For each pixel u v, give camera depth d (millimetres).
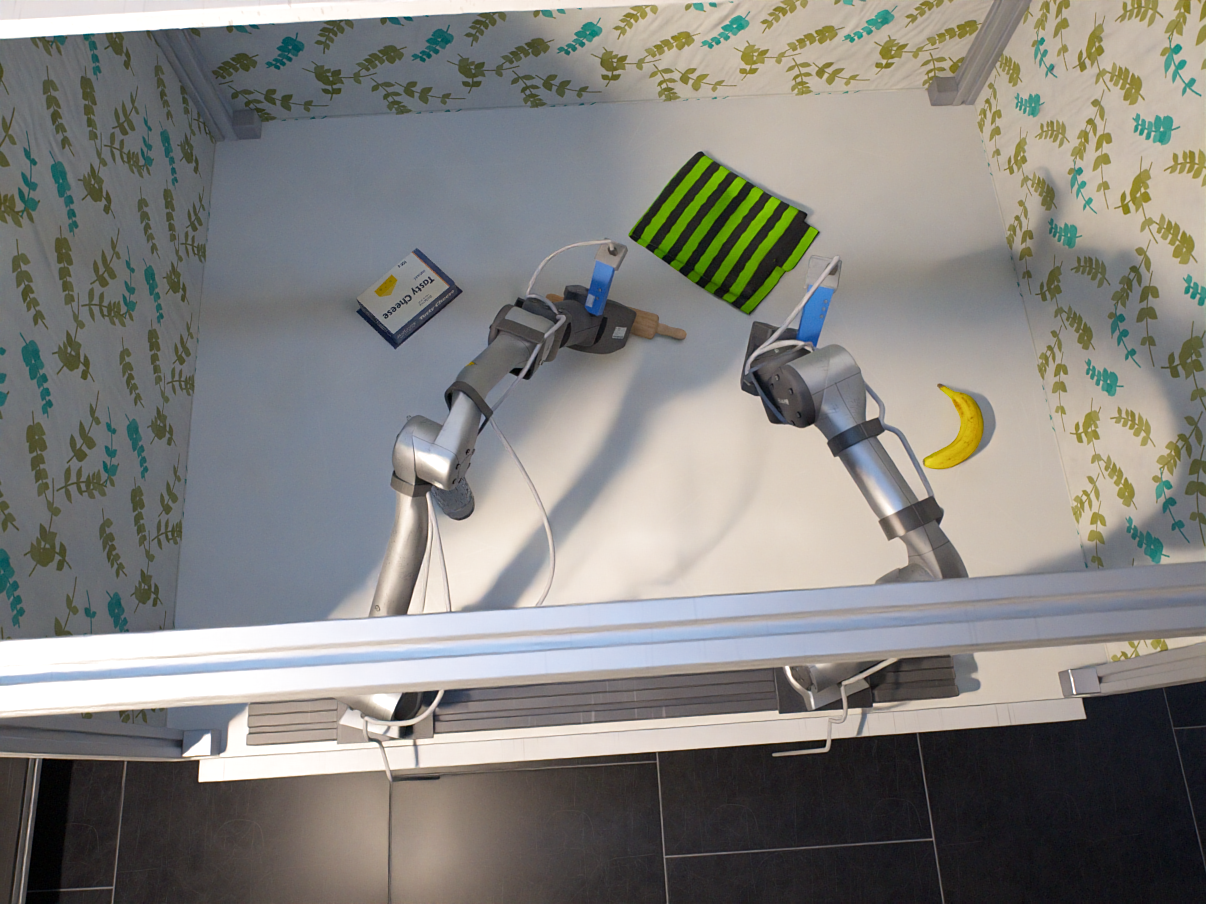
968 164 1622
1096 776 2049
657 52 1543
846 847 1997
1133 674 1226
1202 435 1106
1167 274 1152
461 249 1554
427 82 1572
